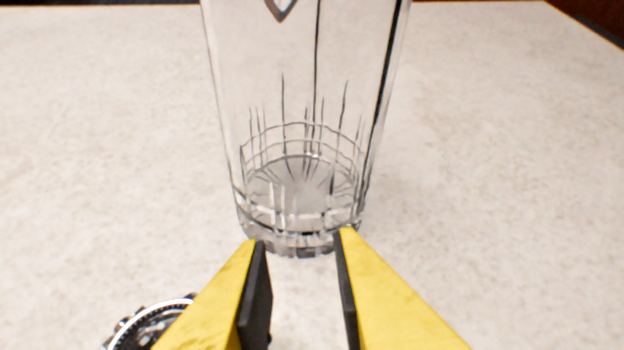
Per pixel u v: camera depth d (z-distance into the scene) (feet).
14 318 0.685
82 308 0.704
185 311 0.237
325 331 0.692
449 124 1.177
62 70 1.308
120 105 1.174
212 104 1.199
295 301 0.732
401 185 0.974
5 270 0.753
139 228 0.841
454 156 1.066
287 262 0.794
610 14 3.780
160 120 1.128
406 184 0.977
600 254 0.844
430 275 0.786
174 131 1.093
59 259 0.776
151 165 0.987
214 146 1.053
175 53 1.431
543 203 0.949
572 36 1.707
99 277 0.751
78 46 1.438
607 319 0.733
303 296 0.740
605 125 1.209
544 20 1.831
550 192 0.979
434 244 0.844
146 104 1.184
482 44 1.605
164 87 1.258
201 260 0.789
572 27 1.783
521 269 0.807
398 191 0.958
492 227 0.886
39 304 0.706
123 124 1.106
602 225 0.906
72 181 0.934
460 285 0.773
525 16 1.858
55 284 0.736
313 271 0.781
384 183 0.976
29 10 1.655
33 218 0.848
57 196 0.897
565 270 0.810
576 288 0.779
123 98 1.202
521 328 0.713
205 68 1.360
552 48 1.607
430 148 1.087
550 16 1.872
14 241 0.802
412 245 0.839
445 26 1.727
